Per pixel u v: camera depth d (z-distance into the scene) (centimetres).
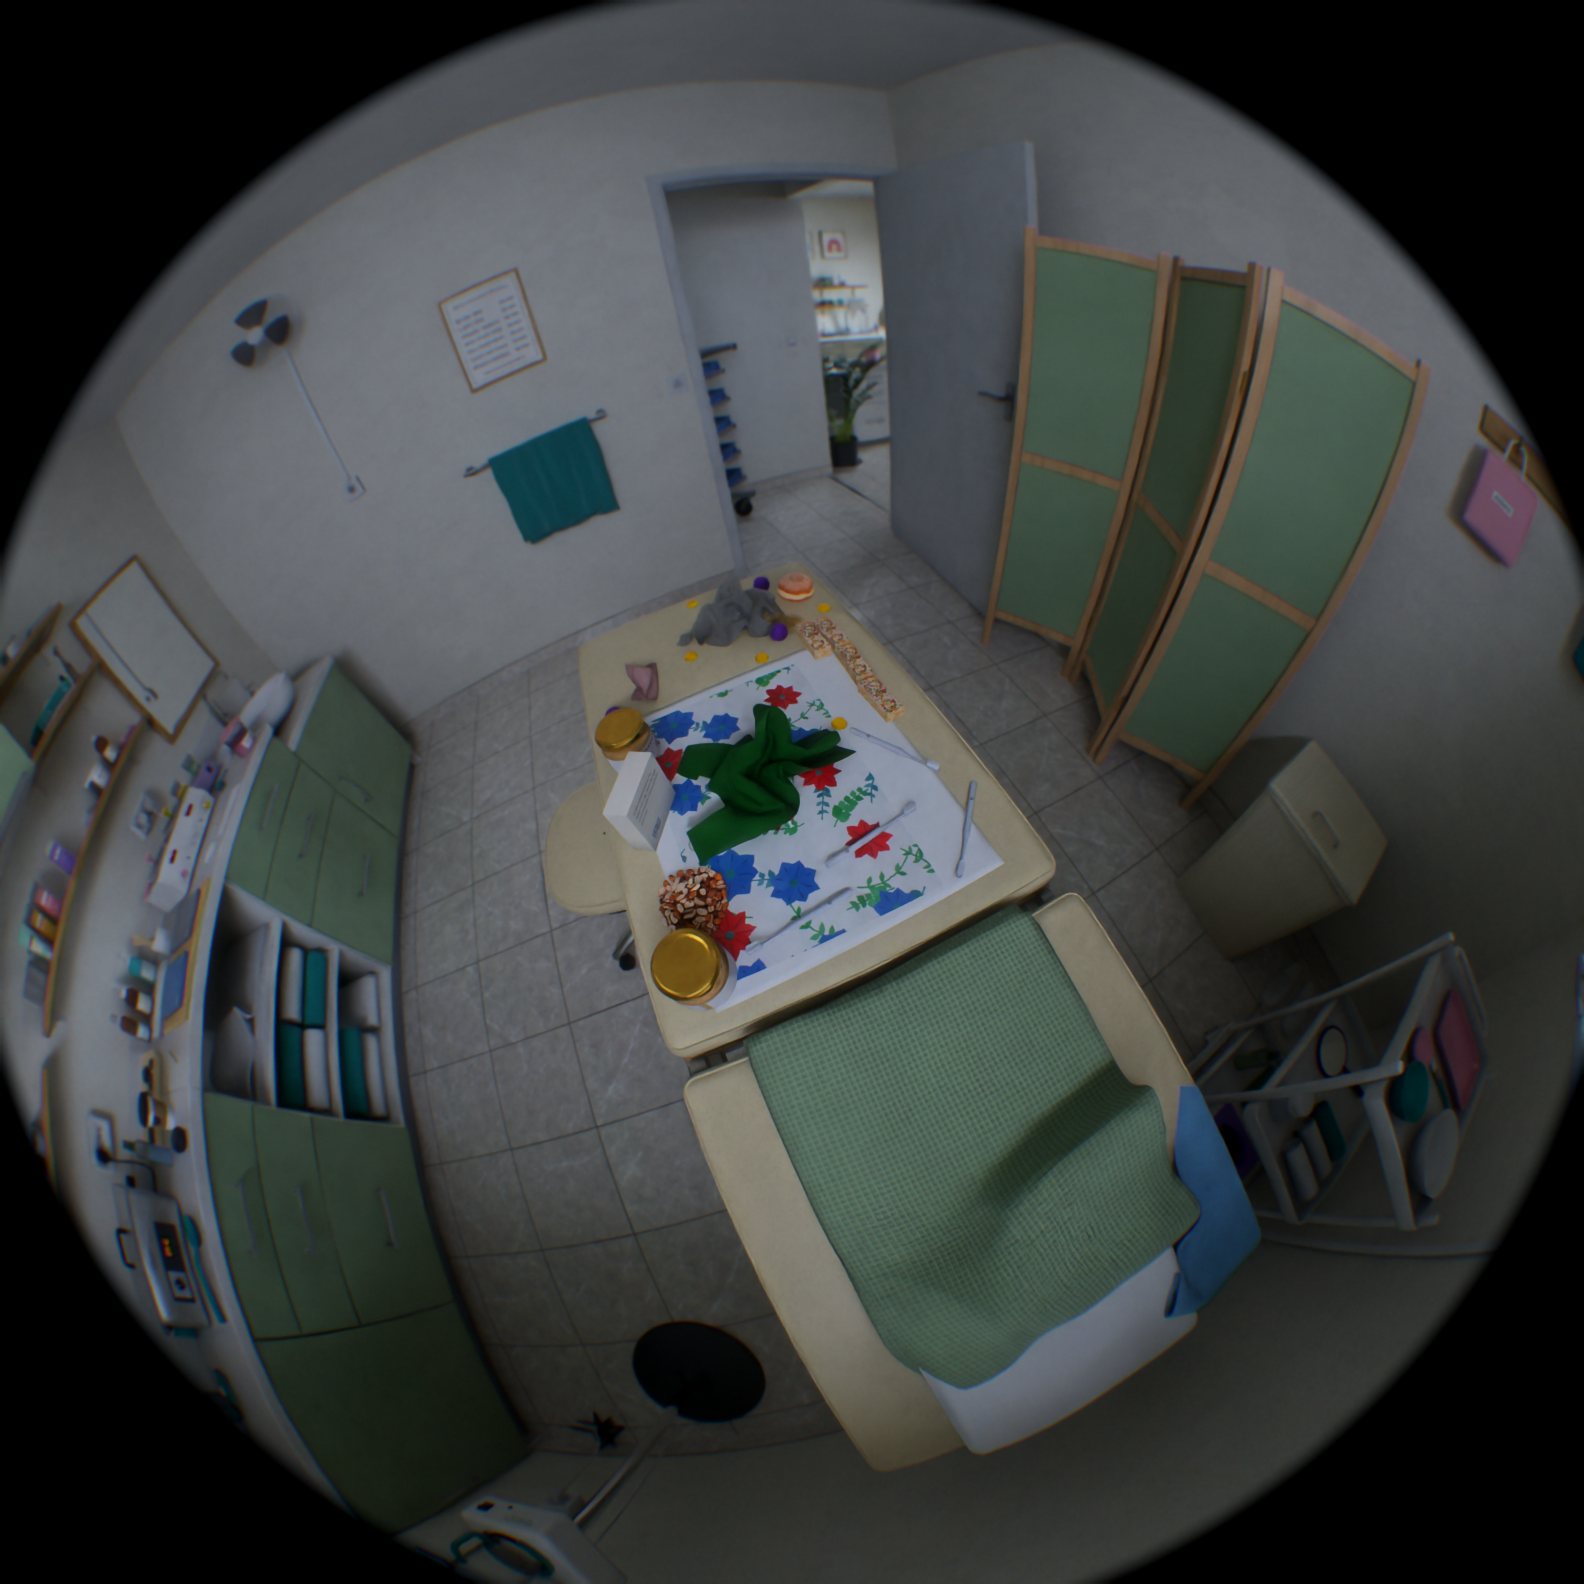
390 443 113.7
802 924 68.9
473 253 69.1
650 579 223.2
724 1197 50.8
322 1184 60.9
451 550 163.9
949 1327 32.5
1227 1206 35.7
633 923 73.7
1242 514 67.3
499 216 60.3
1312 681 82.7
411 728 218.3
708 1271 90.0
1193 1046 101.6
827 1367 35.3
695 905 71.8
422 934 152.9
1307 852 74.5
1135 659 120.2
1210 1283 29.4
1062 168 39.3
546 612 211.5
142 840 59.7
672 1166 107.0
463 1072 123.7
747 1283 87.6
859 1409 30.6
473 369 108.7
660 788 79.0
